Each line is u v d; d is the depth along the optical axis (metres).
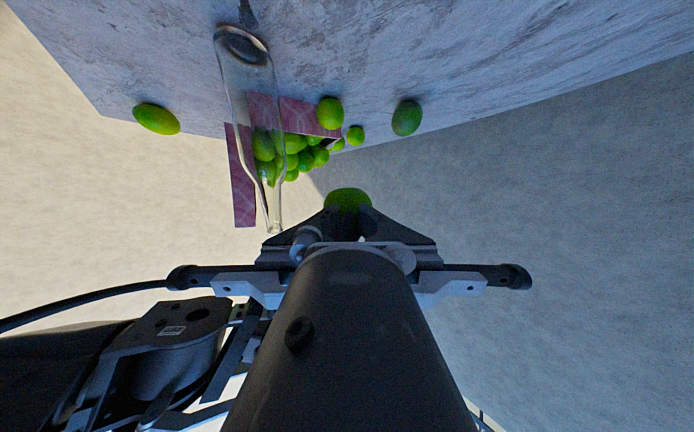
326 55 0.248
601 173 0.464
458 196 0.658
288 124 0.362
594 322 0.518
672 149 0.420
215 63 0.269
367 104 0.390
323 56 0.250
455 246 0.696
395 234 0.106
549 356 0.589
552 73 0.346
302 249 0.078
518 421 0.687
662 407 0.499
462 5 0.201
